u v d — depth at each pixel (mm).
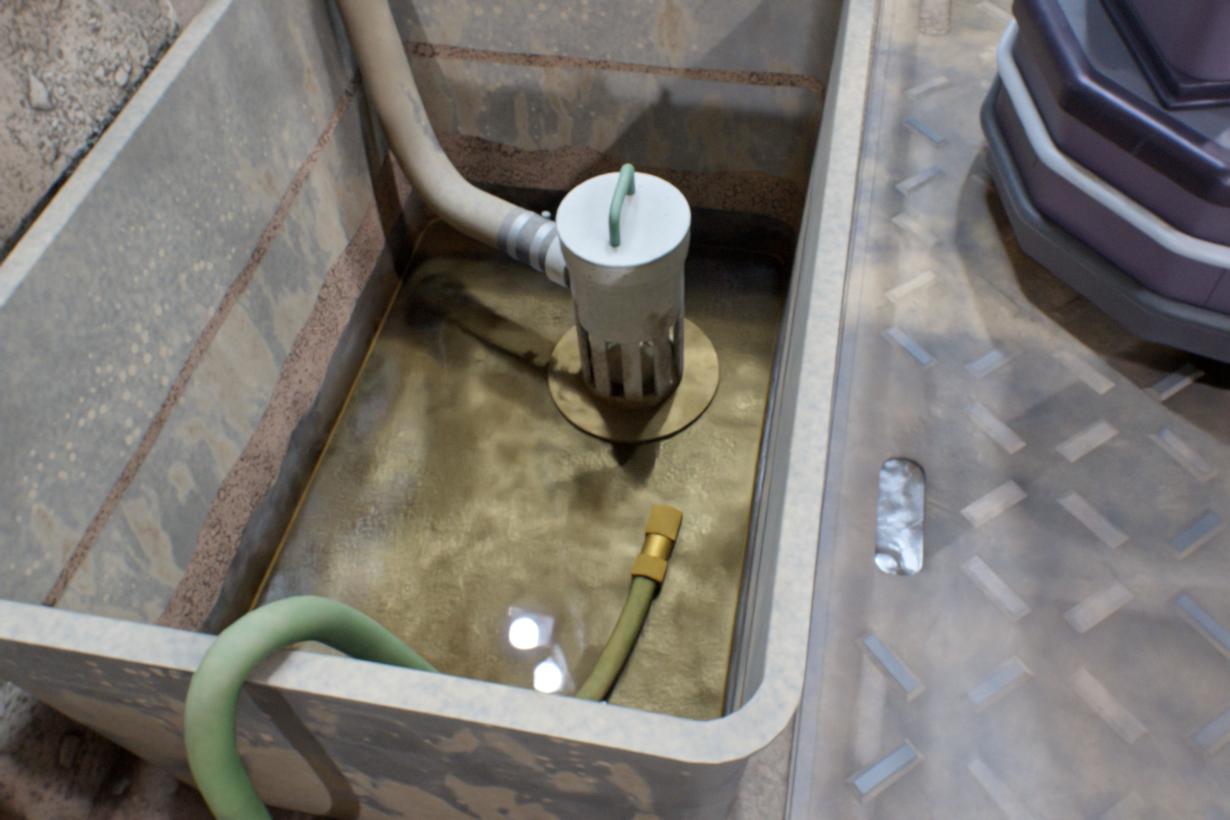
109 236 697
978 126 1282
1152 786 801
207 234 799
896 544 941
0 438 624
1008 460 985
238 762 488
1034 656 867
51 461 665
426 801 684
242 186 838
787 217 1091
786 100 992
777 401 840
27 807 770
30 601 660
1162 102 892
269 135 869
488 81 1045
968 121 1289
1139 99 903
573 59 1005
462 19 998
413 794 673
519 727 446
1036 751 820
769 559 554
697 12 943
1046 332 1078
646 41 975
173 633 481
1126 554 920
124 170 705
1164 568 910
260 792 779
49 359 655
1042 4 998
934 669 863
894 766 814
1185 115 886
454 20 1001
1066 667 860
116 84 870
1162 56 905
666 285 885
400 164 1003
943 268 1141
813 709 844
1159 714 834
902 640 880
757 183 1070
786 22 933
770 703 447
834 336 572
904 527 951
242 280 849
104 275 696
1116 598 893
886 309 1108
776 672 456
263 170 865
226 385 841
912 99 1320
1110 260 1003
